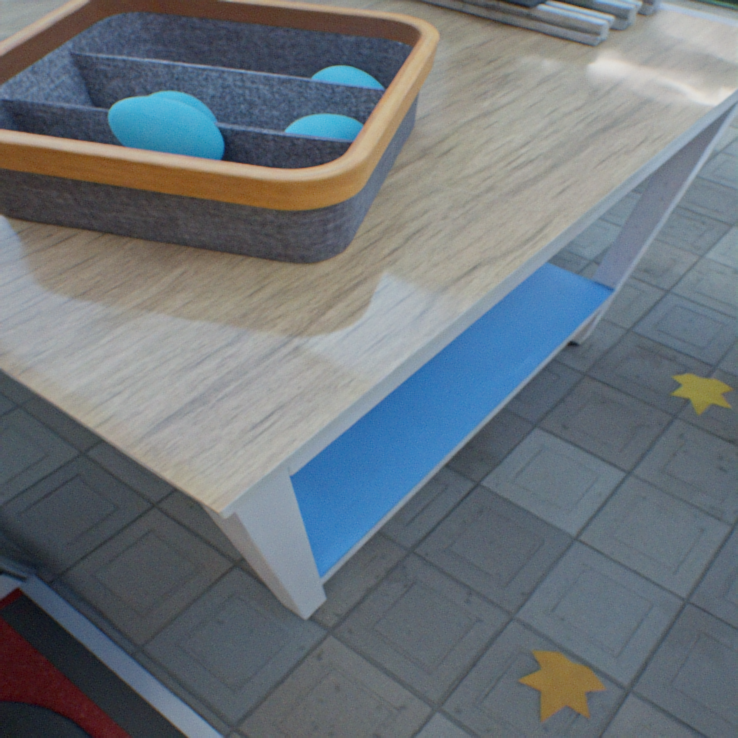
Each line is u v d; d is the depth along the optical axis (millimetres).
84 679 900
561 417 1225
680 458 1170
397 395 972
